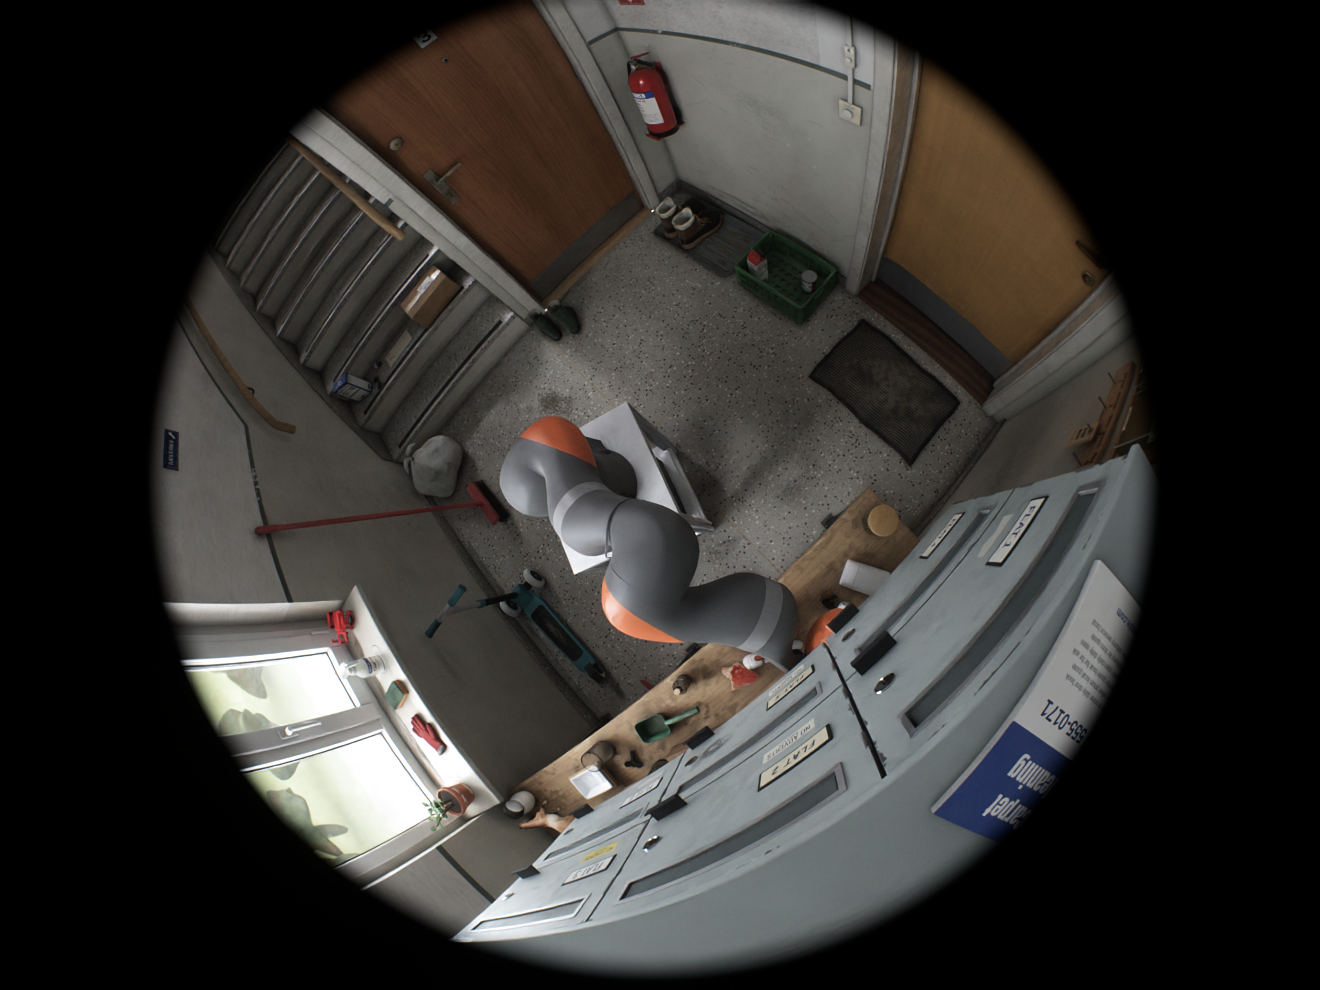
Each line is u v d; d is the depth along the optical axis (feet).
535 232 6.228
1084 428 2.107
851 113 2.906
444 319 7.042
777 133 4.097
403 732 3.727
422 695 3.768
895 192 3.941
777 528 6.004
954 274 4.400
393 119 3.112
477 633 5.872
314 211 5.990
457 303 6.990
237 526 3.289
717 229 6.873
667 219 6.611
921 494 5.472
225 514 3.192
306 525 4.161
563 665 6.585
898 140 3.021
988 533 1.315
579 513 2.514
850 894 0.622
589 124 5.059
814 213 5.132
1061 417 2.940
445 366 7.455
